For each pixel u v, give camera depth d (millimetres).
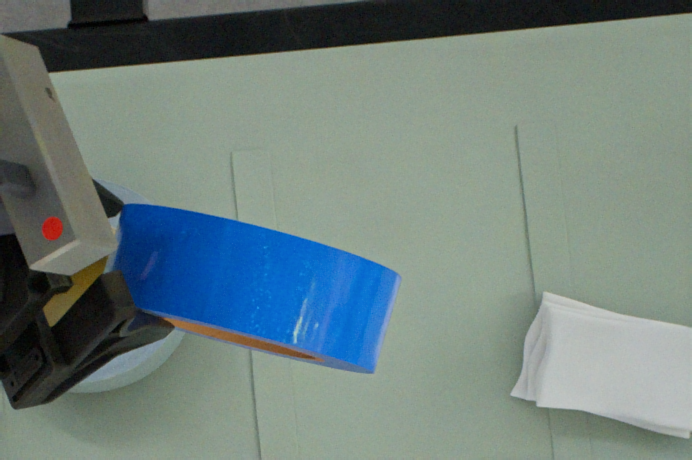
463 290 1127
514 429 1116
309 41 1225
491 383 1119
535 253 1127
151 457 1121
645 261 1125
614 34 1143
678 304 1121
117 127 1145
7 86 645
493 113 1139
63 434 1124
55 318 1132
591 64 1140
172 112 1145
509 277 1127
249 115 1143
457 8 1225
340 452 1117
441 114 1140
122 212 805
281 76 1146
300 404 1122
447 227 1131
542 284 1124
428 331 1124
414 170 1136
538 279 1125
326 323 770
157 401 1125
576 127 1136
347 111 1142
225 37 1227
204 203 1138
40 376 745
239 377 1125
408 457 1116
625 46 1141
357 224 1133
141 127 1145
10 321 713
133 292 776
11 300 708
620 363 1092
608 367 1092
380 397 1121
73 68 1228
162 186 1140
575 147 1135
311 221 1135
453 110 1140
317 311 767
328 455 1117
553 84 1140
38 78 657
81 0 1233
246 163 1139
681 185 1130
